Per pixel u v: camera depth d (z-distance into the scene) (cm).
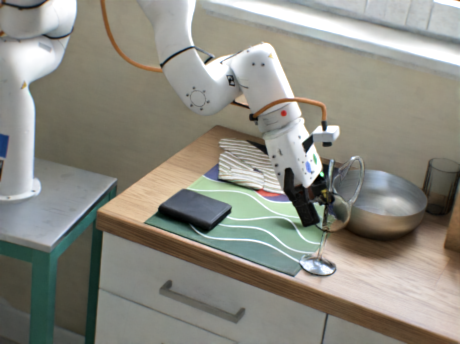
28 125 184.3
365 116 204.7
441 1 197.6
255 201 188.6
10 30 173.1
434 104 197.1
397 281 169.2
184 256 173.6
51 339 188.5
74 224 185.2
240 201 187.8
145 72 224.9
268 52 156.5
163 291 177.3
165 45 156.8
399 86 199.0
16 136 183.3
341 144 209.6
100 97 233.2
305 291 164.9
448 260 177.9
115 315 189.6
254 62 155.7
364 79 201.7
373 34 199.5
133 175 237.5
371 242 180.2
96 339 194.2
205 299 178.3
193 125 224.5
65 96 237.7
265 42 208.5
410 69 196.6
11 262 266.8
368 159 208.1
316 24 201.0
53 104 240.2
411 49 193.7
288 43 206.3
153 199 184.7
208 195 188.4
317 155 165.9
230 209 181.9
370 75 200.8
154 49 221.5
